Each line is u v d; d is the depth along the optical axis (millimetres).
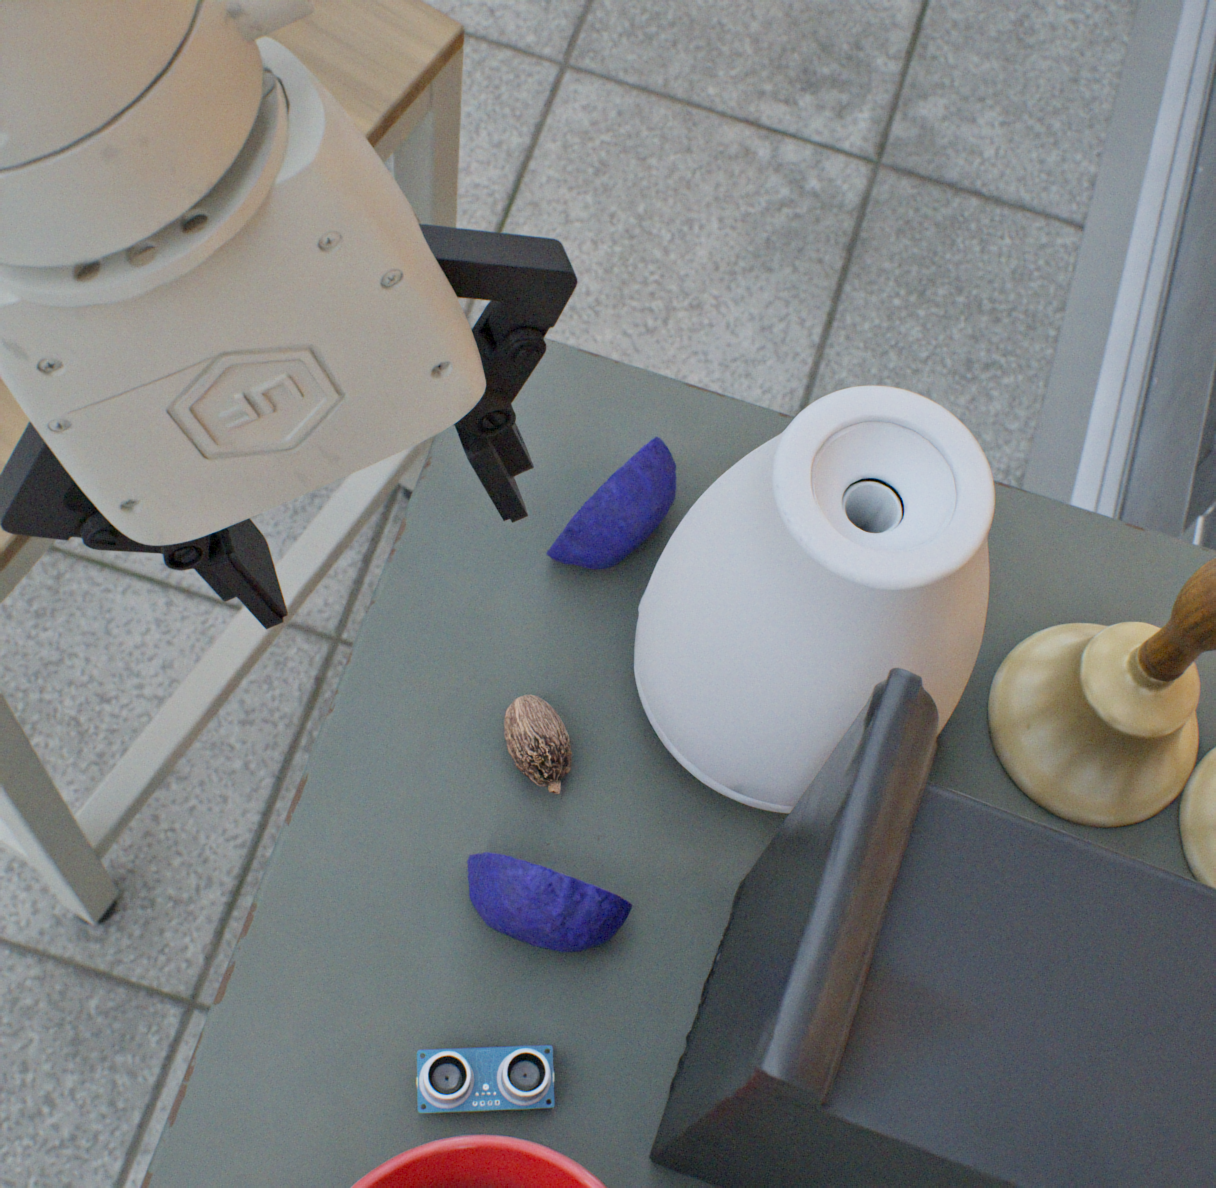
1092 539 748
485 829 677
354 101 981
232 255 394
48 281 382
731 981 573
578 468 737
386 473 1376
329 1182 624
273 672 1448
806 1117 456
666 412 751
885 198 1679
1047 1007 455
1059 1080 449
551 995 656
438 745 687
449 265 449
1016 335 1636
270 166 384
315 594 1477
